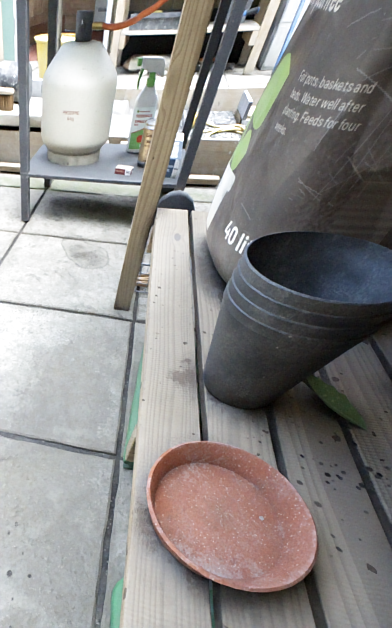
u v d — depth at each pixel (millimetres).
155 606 263
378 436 360
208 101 927
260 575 271
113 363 789
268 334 293
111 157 1248
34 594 488
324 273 336
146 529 300
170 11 3154
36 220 1287
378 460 342
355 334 273
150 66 1115
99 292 974
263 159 416
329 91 344
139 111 1185
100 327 872
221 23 1068
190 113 1218
